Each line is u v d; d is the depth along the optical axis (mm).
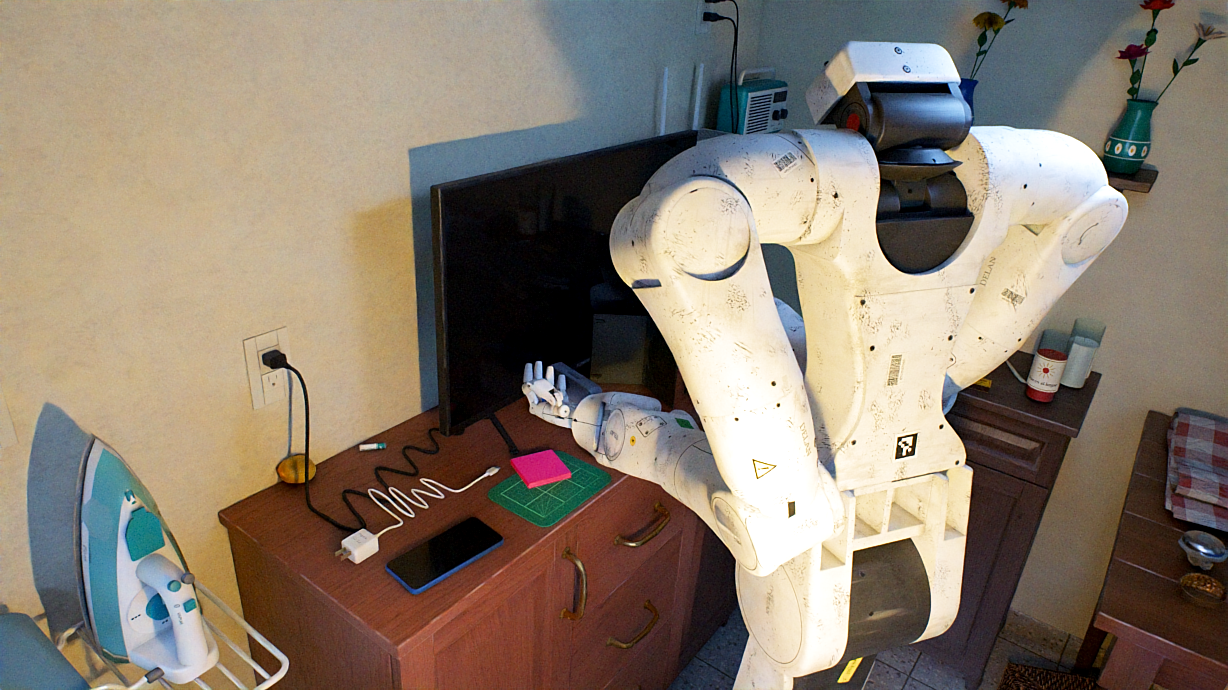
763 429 632
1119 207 806
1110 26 1638
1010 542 1774
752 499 666
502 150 1450
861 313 721
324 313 1241
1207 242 1654
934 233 733
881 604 822
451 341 1258
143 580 879
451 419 1315
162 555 899
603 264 1539
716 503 717
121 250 970
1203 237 1655
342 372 1306
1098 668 2071
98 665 1112
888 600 825
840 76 715
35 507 980
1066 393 1745
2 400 910
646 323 1570
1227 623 1194
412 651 1021
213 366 1116
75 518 880
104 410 1012
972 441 1762
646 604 1592
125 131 933
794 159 659
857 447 771
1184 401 1769
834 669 916
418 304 1397
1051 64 1721
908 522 843
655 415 944
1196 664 1140
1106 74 1668
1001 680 1909
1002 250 851
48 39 846
